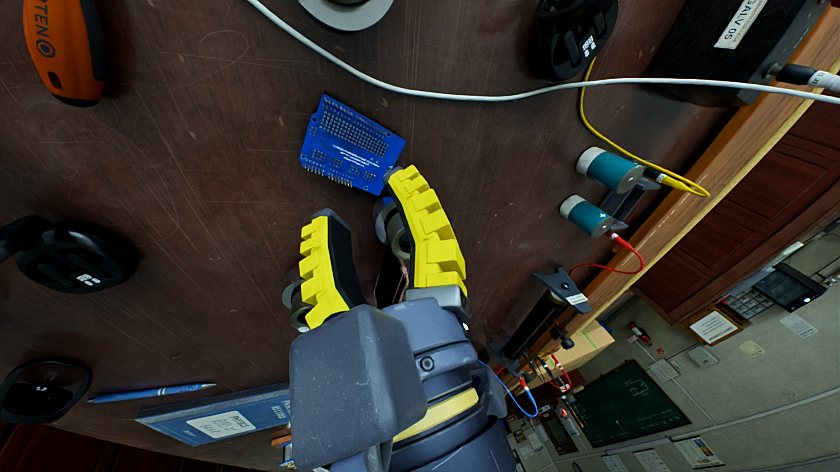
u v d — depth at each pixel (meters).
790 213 1.473
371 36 0.136
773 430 2.870
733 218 1.766
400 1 0.129
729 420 3.336
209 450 0.511
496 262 0.355
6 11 0.077
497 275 0.383
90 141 0.122
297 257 0.229
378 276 0.283
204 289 0.217
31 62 0.093
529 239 0.342
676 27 0.182
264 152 0.159
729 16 0.152
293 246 0.219
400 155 0.193
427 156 0.201
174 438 0.414
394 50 0.144
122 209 0.150
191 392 0.328
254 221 0.190
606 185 0.240
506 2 0.144
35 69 0.095
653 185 0.294
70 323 0.191
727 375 3.332
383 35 0.137
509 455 0.059
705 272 1.983
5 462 0.744
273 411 0.438
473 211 0.265
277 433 0.574
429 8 0.135
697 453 3.763
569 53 0.157
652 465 4.509
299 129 0.157
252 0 0.108
